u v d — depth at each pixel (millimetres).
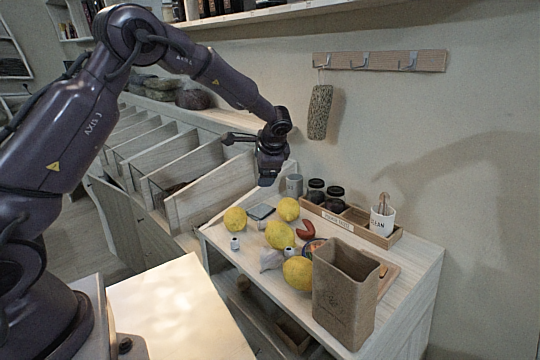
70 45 3504
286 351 732
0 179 308
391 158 860
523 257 694
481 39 634
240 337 568
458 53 669
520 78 608
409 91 770
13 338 335
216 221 955
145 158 1569
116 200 1713
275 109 573
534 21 581
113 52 340
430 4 684
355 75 873
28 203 323
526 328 743
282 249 789
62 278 2047
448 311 866
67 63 3448
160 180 1368
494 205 700
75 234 2514
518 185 658
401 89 783
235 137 641
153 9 1741
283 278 725
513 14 595
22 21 3240
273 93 1166
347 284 508
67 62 3446
